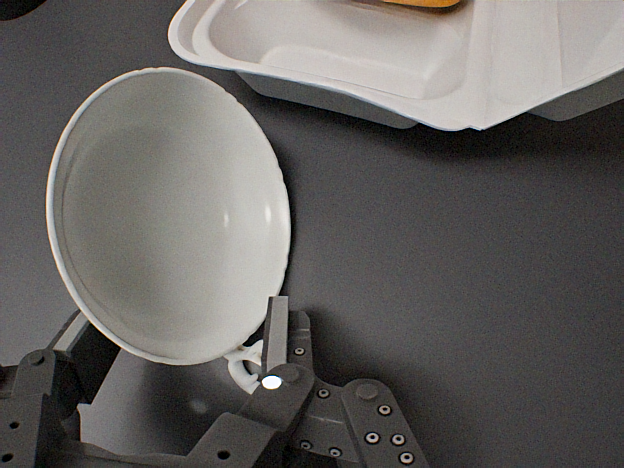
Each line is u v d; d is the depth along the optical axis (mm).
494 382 149
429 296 163
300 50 208
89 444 74
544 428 140
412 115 137
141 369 160
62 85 219
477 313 159
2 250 183
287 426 82
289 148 189
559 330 153
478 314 159
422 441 144
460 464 139
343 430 89
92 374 115
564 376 146
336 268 169
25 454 62
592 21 130
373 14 180
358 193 179
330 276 168
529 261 164
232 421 76
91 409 155
